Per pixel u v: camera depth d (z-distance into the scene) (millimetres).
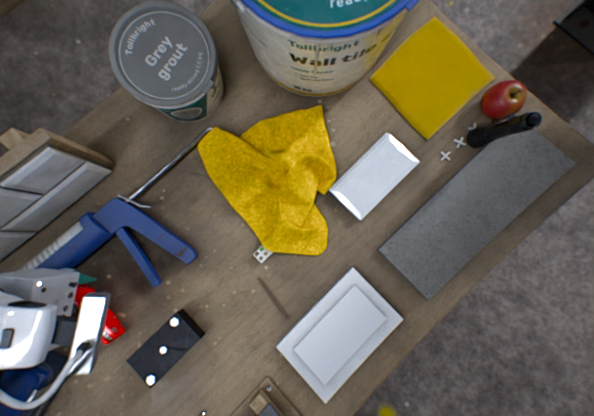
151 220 646
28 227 634
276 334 659
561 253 1571
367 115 699
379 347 657
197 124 696
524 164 678
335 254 673
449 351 1530
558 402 1517
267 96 702
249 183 665
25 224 622
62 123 1616
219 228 677
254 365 654
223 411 647
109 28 1657
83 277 625
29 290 511
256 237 675
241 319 661
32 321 456
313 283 668
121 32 595
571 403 1517
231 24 715
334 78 613
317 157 648
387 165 668
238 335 658
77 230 626
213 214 679
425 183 687
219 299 664
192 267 670
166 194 683
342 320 637
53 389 440
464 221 668
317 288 667
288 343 640
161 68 592
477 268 672
